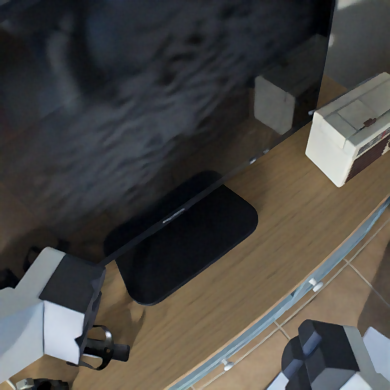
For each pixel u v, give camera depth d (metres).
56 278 0.062
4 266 0.388
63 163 0.348
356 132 0.553
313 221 0.613
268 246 0.598
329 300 1.008
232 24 0.361
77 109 0.315
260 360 0.936
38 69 0.260
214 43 0.366
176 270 0.581
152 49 0.321
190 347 0.515
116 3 0.263
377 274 1.027
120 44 0.295
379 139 0.574
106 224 0.469
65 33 0.253
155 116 0.389
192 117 0.431
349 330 0.073
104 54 0.292
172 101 0.389
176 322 0.541
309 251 0.582
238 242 0.599
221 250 0.592
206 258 0.587
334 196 0.636
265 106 0.521
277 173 0.682
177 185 0.517
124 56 0.307
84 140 0.346
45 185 0.351
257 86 0.472
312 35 0.467
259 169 0.693
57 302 0.056
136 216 0.503
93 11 0.255
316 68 0.539
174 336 0.528
